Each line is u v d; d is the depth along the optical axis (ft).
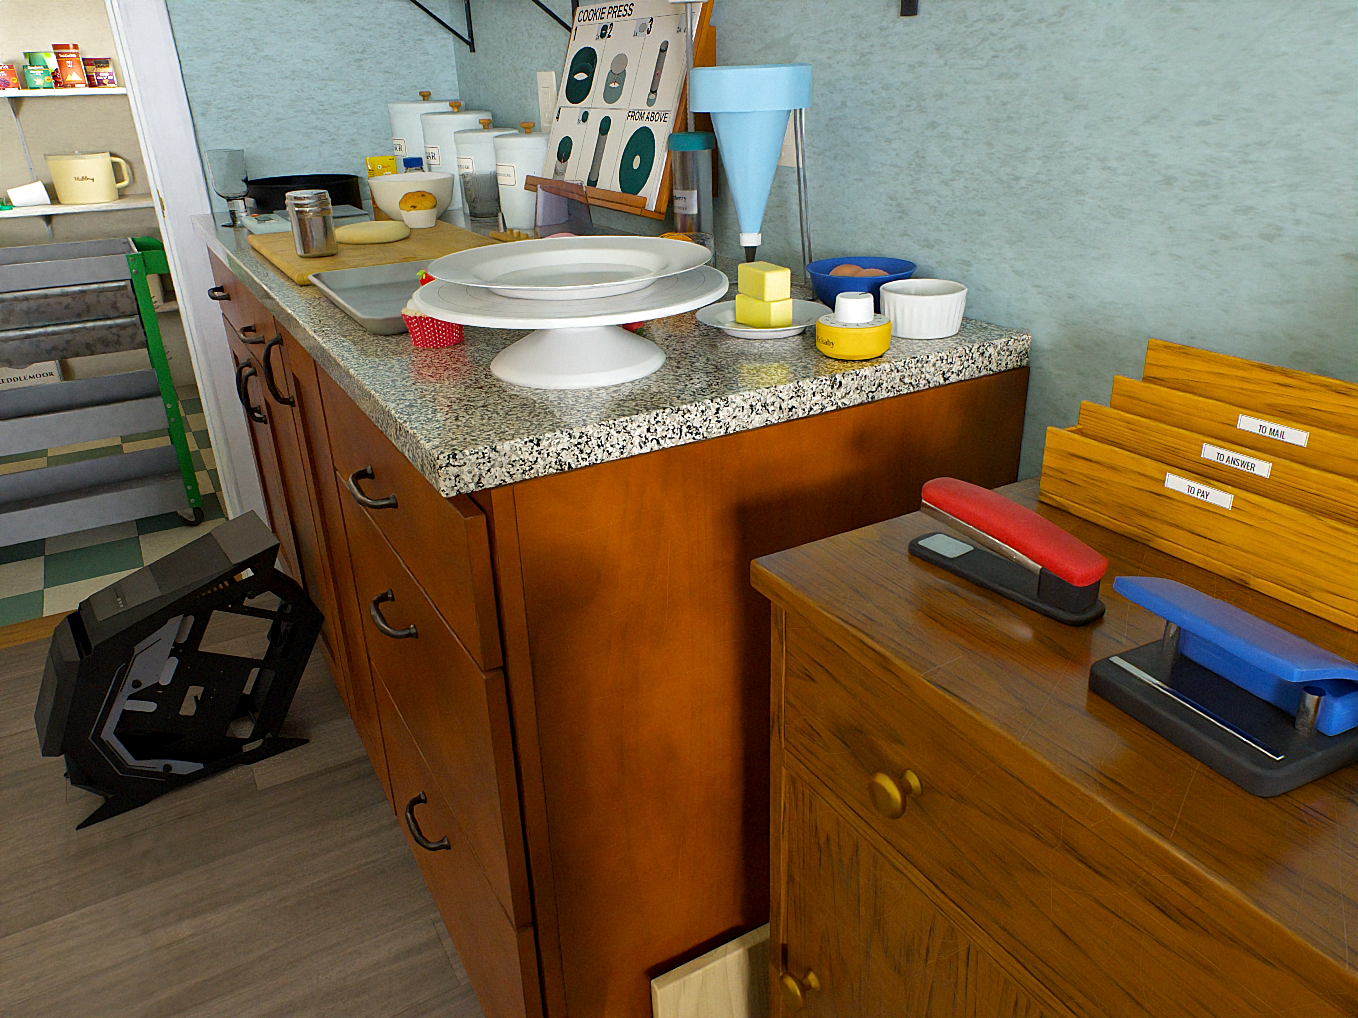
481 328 3.789
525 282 3.136
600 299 2.938
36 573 8.816
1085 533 2.554
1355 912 1.428
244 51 7.129
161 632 5.679
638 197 4.727
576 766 3.089
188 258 7.353
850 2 3.873
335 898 5.210
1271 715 1.757
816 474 3.168
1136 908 1.688
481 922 3.721
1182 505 2.366
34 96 12.251
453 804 3.696
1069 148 3.165
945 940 2.222
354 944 4.932
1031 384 3.505
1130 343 3.127
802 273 4.516
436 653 3.358
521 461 2.651
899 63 3.718
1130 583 1.815
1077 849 1.776
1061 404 3.411
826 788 2.485
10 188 12.433
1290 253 2.656
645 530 2.917
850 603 2.267
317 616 6.193
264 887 5.302
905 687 2.041
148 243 9.443
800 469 3.128
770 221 4.643
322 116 7.502
